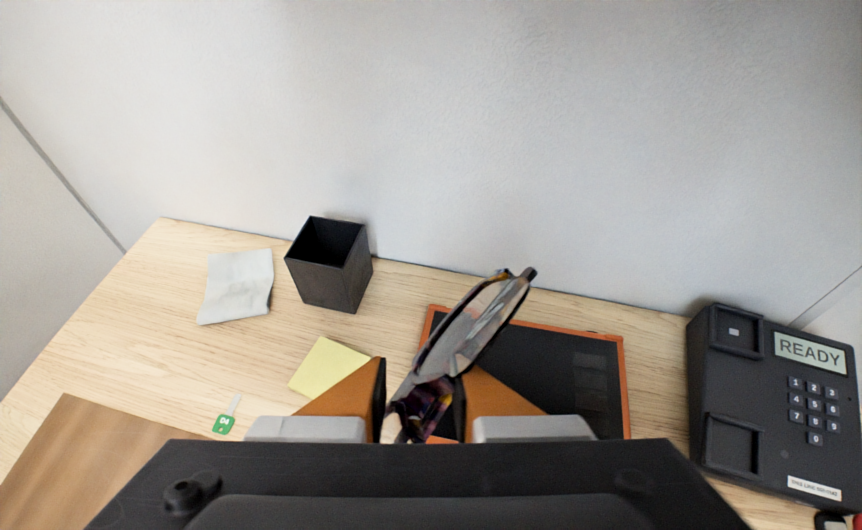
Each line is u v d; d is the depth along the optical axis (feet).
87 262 2.446
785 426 1.298
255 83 1.383
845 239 1.240
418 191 1.598
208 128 1.608
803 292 1.470
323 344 1.649
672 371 1.575
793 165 1.110
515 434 0.302
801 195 1.173
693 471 0.234
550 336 1.646
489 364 1.572
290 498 0.169
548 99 1.173
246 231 2.130
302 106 1.414
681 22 0.923
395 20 1.104
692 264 1.520
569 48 1.046
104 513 0.199
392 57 1.193
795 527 1.198
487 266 1.852
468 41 1.101
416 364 0.527
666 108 1.097
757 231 1.322
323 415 0.351
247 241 2.067
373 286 1.871
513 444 0.267
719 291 1.591
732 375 1.400
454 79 1.200
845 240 1.243
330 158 1.577
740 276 1.499
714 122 1.087
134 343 1.690
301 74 1.313
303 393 1.517
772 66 0.933
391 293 1.844
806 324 1.591
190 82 1.444
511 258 1.767
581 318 1.743
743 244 1.380
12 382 2.081
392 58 1.195
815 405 1.308
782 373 1.384
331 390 0.401
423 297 1.828
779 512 1.231
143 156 1.852
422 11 1.067
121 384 1.569
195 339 1.702
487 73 1.160
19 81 1.645
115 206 2.280
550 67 1.099
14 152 1.897
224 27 1.239
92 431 1.436
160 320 1.765
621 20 0.959
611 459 0.249
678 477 0.230
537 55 1.083
